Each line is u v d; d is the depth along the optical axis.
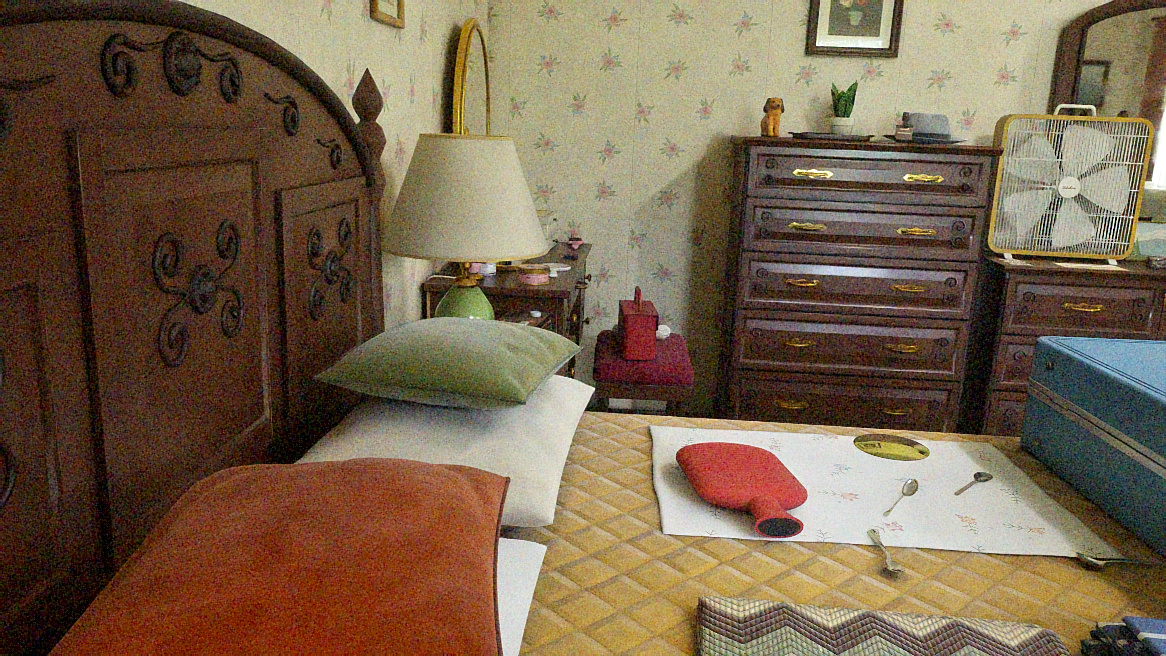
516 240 2.038
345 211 1.727
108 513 0.985
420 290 2.693
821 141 3.115
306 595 0.697
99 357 0.948
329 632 0.681
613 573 1.251
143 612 0.688
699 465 1.537
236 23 1.210
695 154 3.642
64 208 0.895
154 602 0.694
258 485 0.855
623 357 2.980
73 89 0.899
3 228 0.811
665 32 3.542
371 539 0.757
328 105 1.600
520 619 0.971
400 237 2.029
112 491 0.985
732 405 3.376
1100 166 3.373
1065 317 3.217
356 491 0.829
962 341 3.261
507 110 3.653
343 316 1.734
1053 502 1.550
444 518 0.816
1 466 0.810
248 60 1.288
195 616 0.682
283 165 1.433
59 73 0.877
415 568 0.737
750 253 3.241
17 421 0.828
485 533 0.845
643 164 3.665
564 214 3.734
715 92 3.581
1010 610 1.196
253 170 1.314
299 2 1.654
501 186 2.031
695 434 1.818
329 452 1.358
